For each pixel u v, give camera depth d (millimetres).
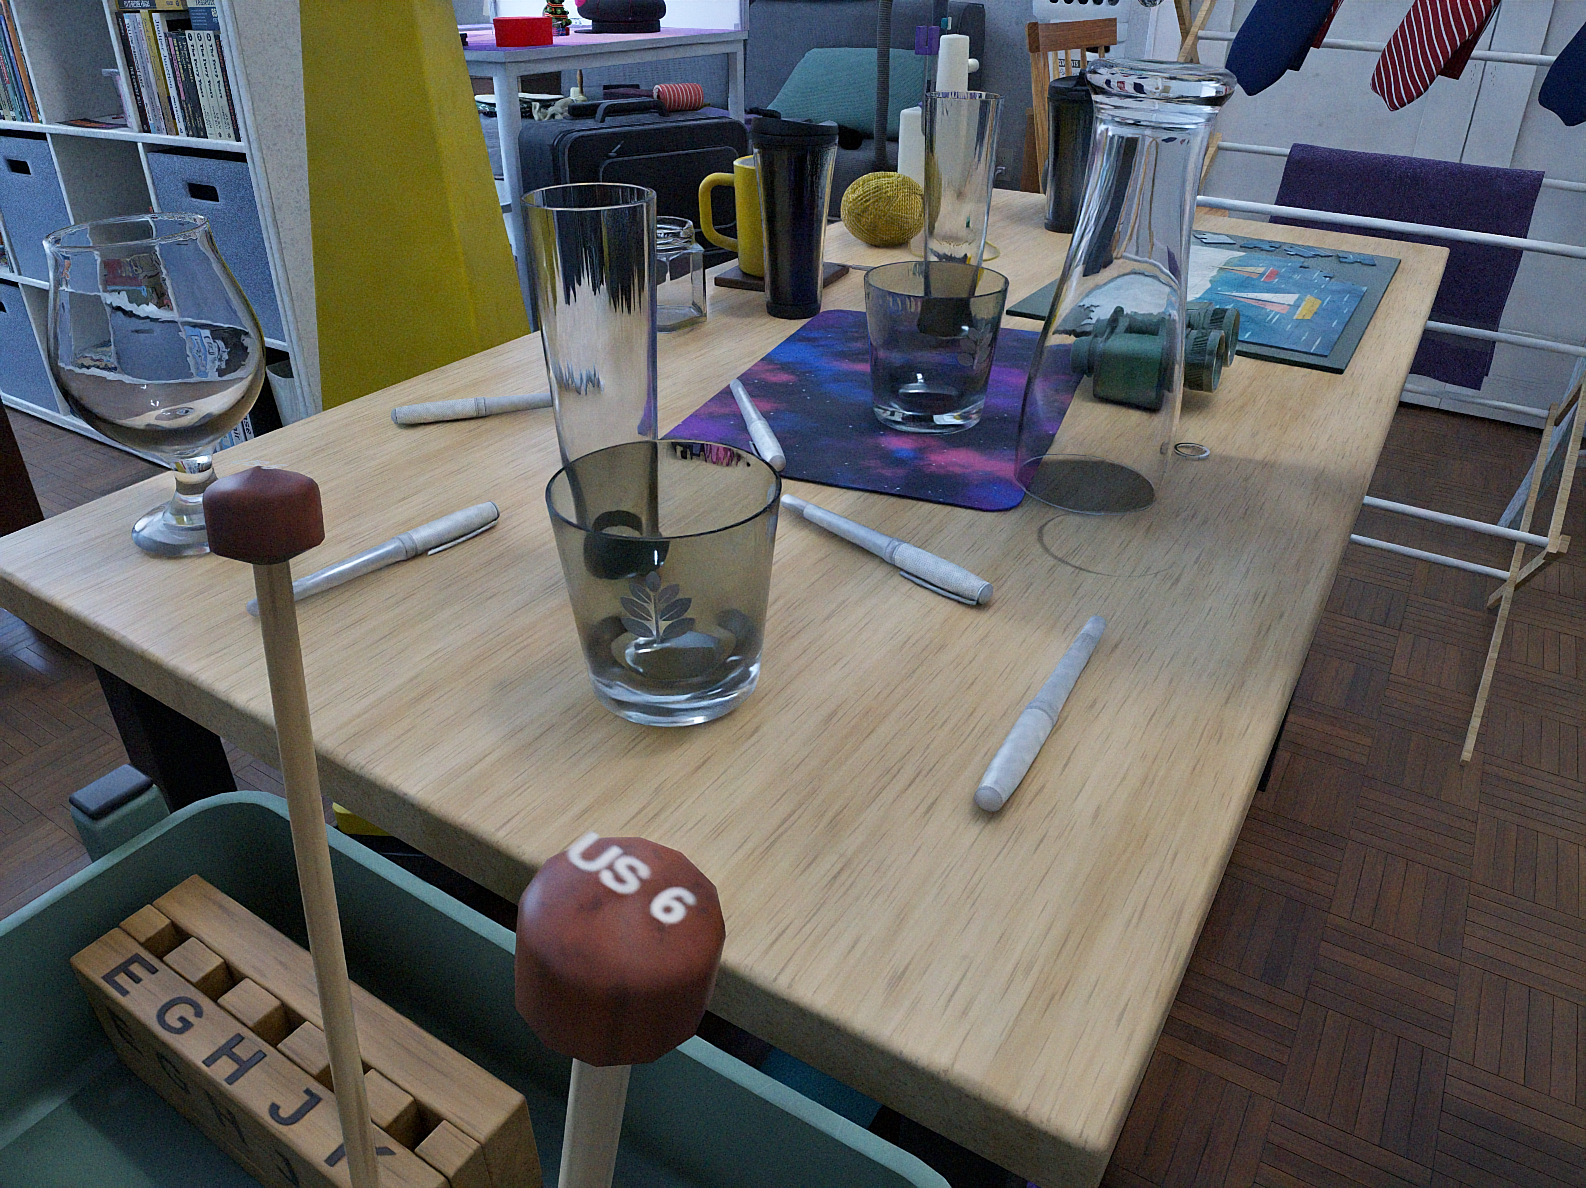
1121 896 351
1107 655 471
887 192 1077
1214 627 491
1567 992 1198
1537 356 2590
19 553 549
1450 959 1244
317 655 469
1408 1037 1153
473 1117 278
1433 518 1417
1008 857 366
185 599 509
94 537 564
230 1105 285
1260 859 1391
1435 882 1351
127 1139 321
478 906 1321
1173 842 372
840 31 3838
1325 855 1396
